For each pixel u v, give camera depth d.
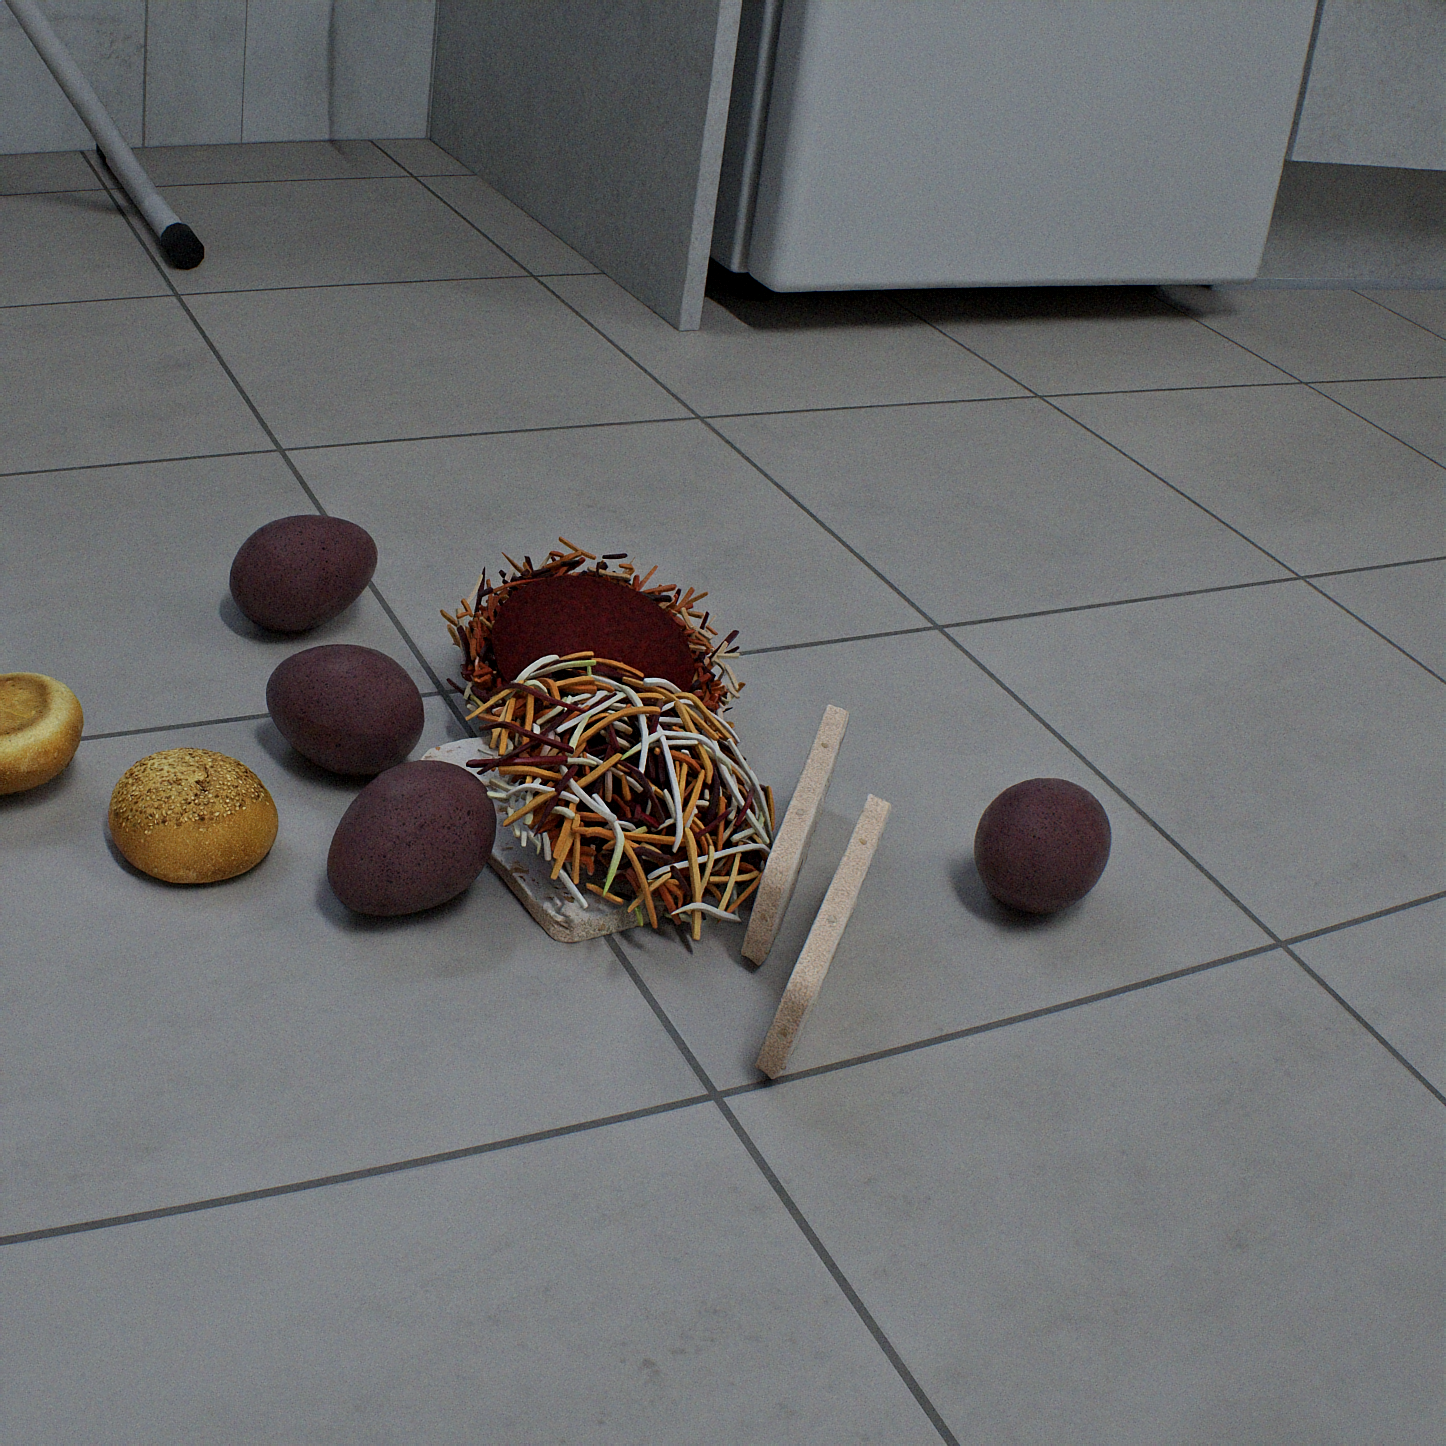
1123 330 1.536
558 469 1.170
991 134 1.385
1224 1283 0.606
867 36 1.304
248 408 1.218
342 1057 0.687
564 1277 0.599
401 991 0.723
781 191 1.356
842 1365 0.571
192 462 1.138
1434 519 1.239
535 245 1.581
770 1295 0.597
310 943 0.744
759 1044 0.710
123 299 1.387
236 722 0.884
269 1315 0.575
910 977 0.752
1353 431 1.380
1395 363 1.553
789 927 0.777
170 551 1.032
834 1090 0.689
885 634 1.013
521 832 0.753
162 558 1.024
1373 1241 0.623
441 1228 0.615
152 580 1.001
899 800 0.868
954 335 1.473
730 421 1.265
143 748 0.858
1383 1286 0.603
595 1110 0.672
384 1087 0.674
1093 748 0.923
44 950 0.725
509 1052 0.696
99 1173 0.623
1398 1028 0.735
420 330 1.372
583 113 1.526
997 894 0.779
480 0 1.705
